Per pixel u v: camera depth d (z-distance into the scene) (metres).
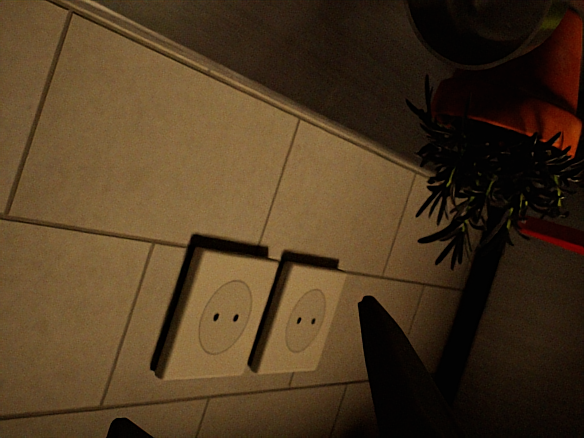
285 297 0.564
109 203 0.414
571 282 0.839
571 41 0.450
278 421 0.628
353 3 0.499
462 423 0.872
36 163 0.369
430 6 0.359
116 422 0.161
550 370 0.836
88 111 0.386
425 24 0.354
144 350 0.470
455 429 0.144
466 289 0.909
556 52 0.443
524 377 0.847
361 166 0.626
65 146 0.380
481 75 0.444
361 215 0.649
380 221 0.680
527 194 0.477
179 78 0.432
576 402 0.819
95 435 0.454
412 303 0.788
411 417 0.122
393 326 0.146
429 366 0.878
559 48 0.444
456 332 0.921
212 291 0.491
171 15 0.374
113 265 0.429
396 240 0.717
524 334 0.854
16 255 0.374
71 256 0.403
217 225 0.495
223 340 0.515
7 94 0.347
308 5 0.461
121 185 0.418
